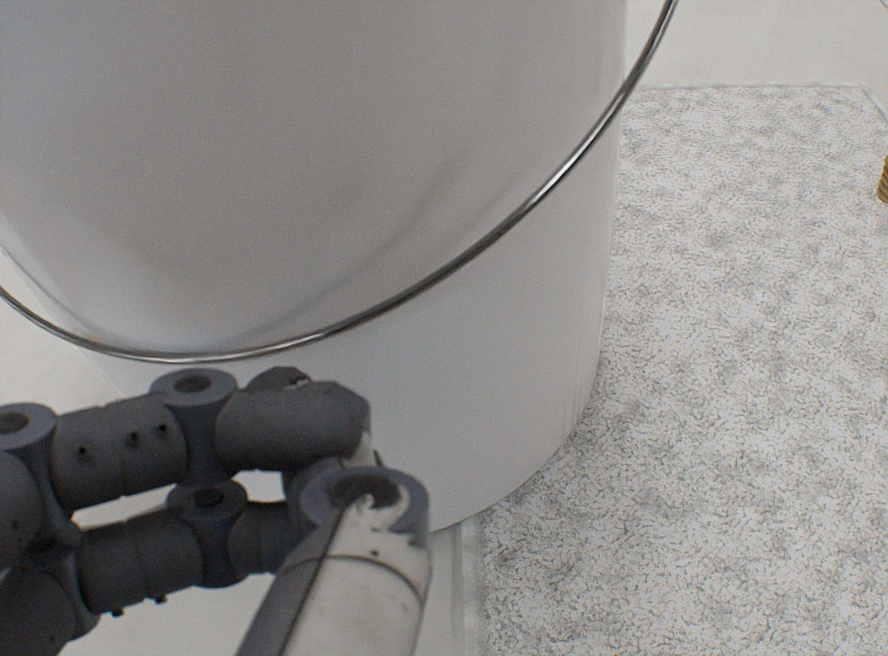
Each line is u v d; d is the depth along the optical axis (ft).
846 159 1.396
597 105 0.652
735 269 1.223
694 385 1.077
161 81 0.422
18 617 0.325
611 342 1.153
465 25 0.473
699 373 1.090
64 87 0.416
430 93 0.496
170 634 0.925
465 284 0.652
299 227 0.537
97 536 0.393
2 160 0.476
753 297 1.175
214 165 0.480
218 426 0.403
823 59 1.715
